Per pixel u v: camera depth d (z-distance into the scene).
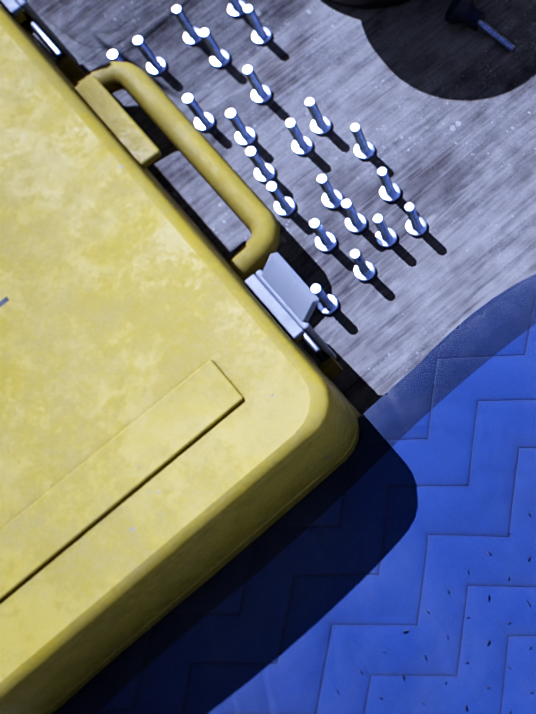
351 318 0.532
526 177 0.553
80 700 0.424
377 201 0.552
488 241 0.543
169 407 0.395
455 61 0.577
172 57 0.584
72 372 0.402
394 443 0.448
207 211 0.554
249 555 0.440
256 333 0.405
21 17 0.509
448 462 0.441
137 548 0.381
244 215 0.505
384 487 0.446
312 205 0.553
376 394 0.519
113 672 0.426
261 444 0.391
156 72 0.579
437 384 0.446
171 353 0.403
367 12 0.589
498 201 0.550
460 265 0.539
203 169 0.514
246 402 0.396
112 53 0.553
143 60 0.584
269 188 0.525
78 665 0.399
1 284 0.415
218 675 0.428
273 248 0.504
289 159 0.562
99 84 0.469
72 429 0.395
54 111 0.438
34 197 0.426
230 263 0.497
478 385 0.441
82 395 0.399
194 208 0.555
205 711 0.424
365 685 0.430
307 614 0.436
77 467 0.389
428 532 0.441
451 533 0.439
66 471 0.390
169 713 0.423
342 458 0.443
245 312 0.407
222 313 0.408
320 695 0.429
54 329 0.408
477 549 0.438
